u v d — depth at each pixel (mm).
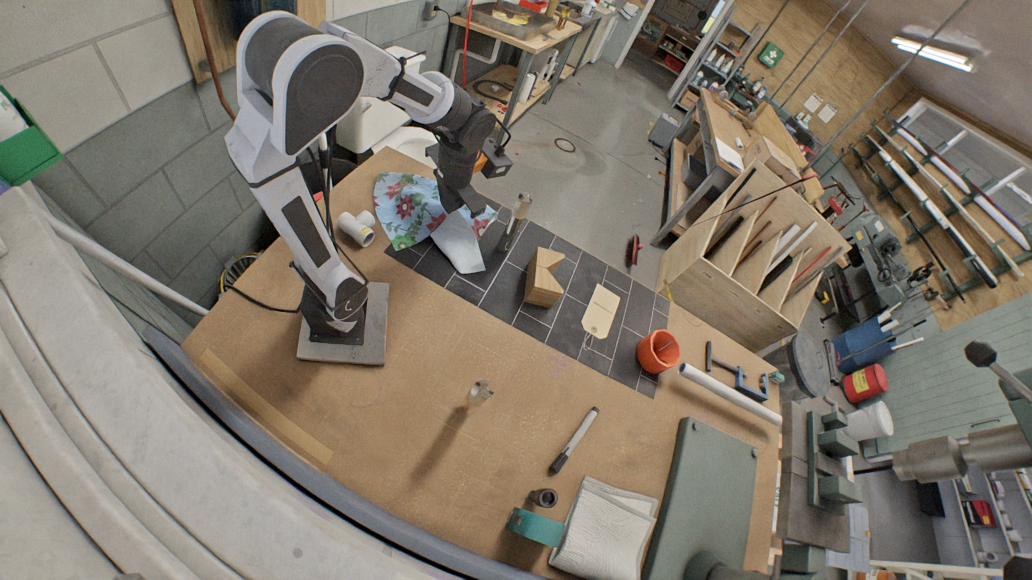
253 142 177
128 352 128
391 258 601
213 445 126
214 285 1103
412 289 580
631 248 2110
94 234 522
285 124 164
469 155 443
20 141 201
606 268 740
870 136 3115
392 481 402
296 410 411
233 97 798
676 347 616
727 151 1751
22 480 60
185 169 753
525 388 540
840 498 261
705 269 1736
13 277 106
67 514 68
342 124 1318
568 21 2377
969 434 155
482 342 565
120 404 111
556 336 610
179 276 895
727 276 1696
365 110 1226
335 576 112
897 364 1896
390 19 1273
